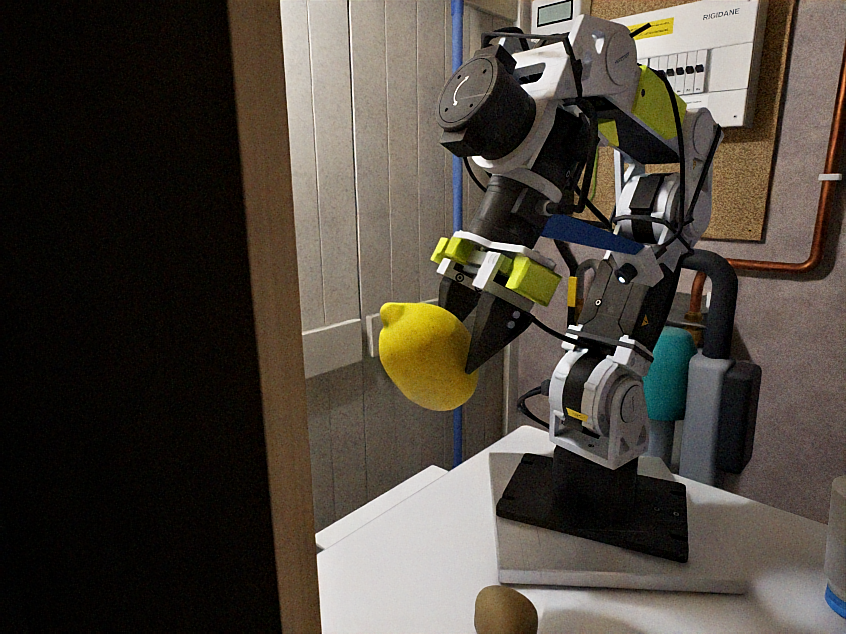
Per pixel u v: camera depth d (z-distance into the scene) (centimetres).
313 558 20.4
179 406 22.4
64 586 48.0
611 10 121.1
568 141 39.1
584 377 50.5
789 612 44.6
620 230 55.0
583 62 39.4
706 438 76.5
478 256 41.1
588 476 52.5
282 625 19.8
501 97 34.9
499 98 34.7
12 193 34.5
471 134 35.9
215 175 16.9
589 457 52.8
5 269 40.1
